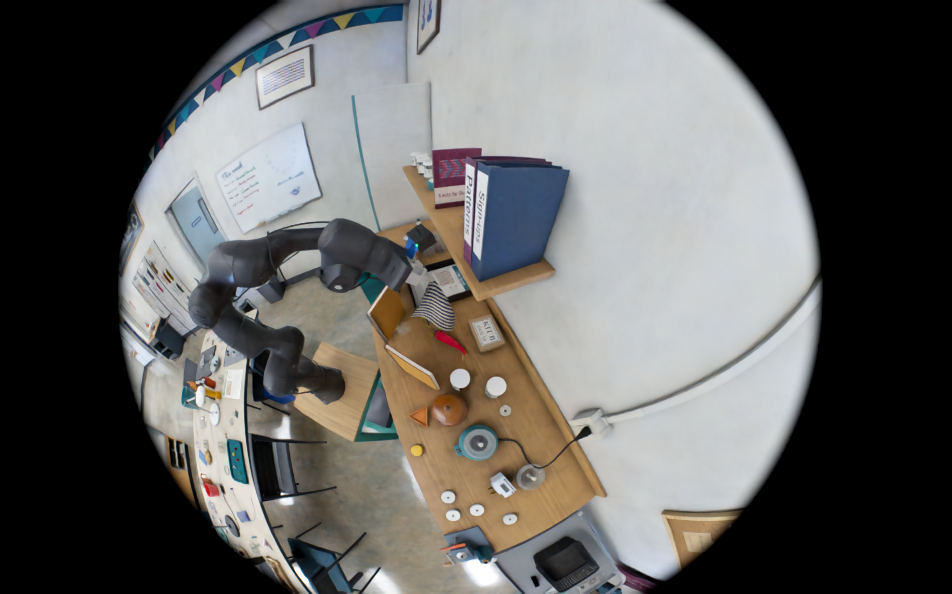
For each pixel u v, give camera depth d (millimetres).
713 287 124
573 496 381
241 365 662
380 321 687
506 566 220
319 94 794
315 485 729
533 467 480
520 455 513
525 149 384
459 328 839
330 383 615
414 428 566
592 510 388
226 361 629
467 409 624
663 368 216
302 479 721
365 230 342
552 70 195
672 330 198
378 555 407
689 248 151
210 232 1106
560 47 141
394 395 638
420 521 722
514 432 570
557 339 512
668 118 95
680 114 75
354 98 588
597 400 391
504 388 598
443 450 523
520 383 690
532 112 305
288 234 321
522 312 663
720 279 112
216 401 420
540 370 644
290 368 419
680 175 126
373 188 1063
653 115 112
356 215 1953
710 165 77
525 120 335
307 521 433
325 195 1595
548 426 577
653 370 237
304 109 825
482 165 243
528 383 690
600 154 229
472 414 613
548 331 545
